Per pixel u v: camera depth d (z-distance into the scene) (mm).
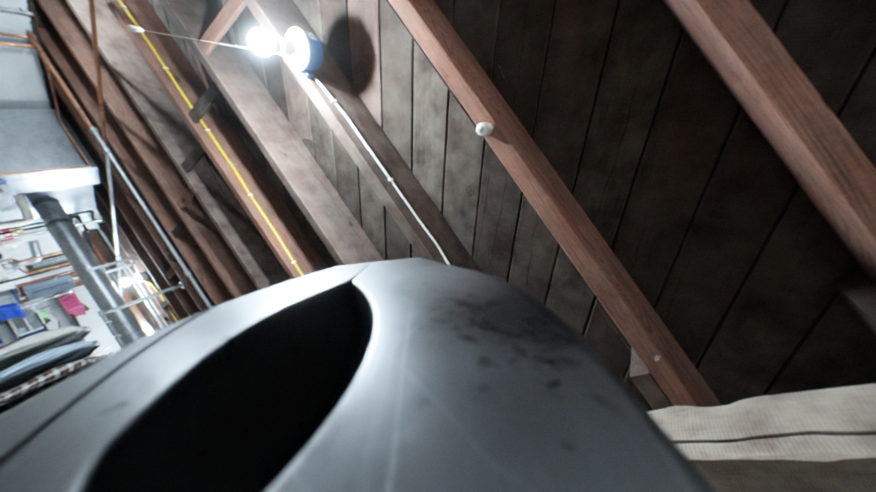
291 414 51
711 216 714
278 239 1542
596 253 749
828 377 700
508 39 814
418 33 749
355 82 1131
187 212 2082
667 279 809
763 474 537
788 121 478
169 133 1847
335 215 1326
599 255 757
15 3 2138
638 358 798
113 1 1570
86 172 2719
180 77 1613
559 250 937
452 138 999
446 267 67
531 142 840
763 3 568
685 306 805
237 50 1408
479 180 999
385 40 1008
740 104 619
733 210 689
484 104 731
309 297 55
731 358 790
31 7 2212
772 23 570
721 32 484
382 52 1029
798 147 496
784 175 628
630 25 676
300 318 53
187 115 1539
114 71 1828
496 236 1035
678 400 715
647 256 813
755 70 479
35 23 2292
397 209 985
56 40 2430
